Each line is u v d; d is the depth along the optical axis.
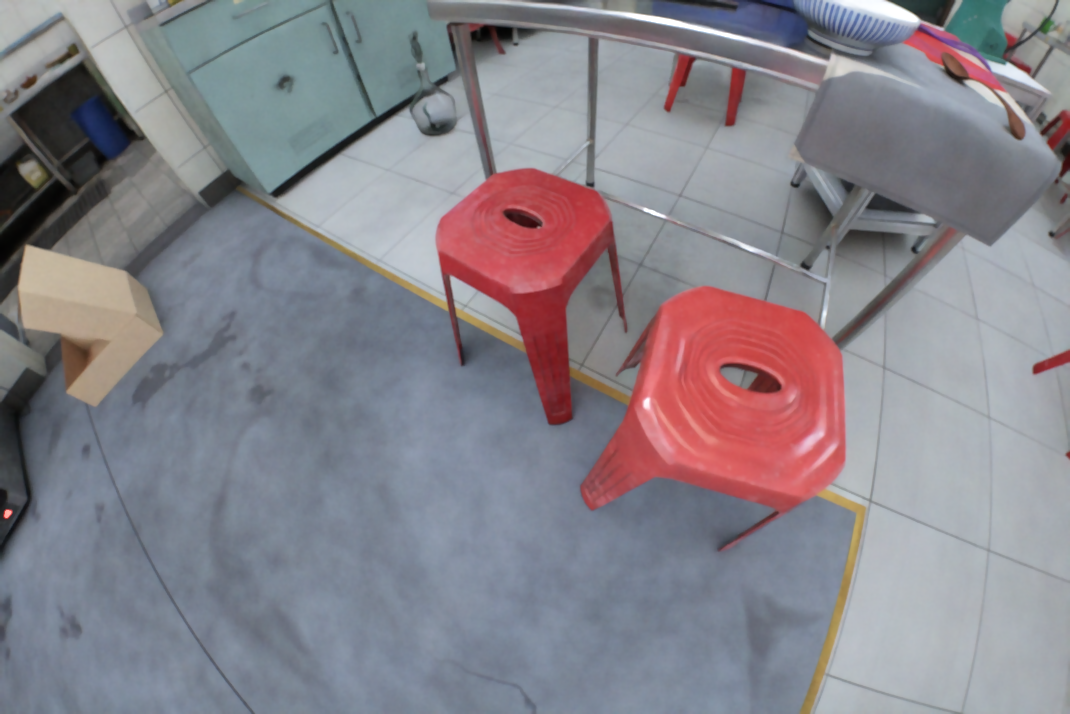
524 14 0.446
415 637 0.592
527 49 2.295
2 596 0.401
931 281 1.076
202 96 0.954
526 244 0.581
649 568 0.670
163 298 1.116
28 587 0.455
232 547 0.660
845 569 0.630
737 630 0.588
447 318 1.035
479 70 2.100
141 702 0.396
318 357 0.966
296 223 1.314
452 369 0.942
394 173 1.471
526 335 0.608
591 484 0.682
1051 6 1.878
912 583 0.588
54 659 0.370
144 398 0.872
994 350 0.904
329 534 0.701
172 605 0.555
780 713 0.484
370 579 0.652
